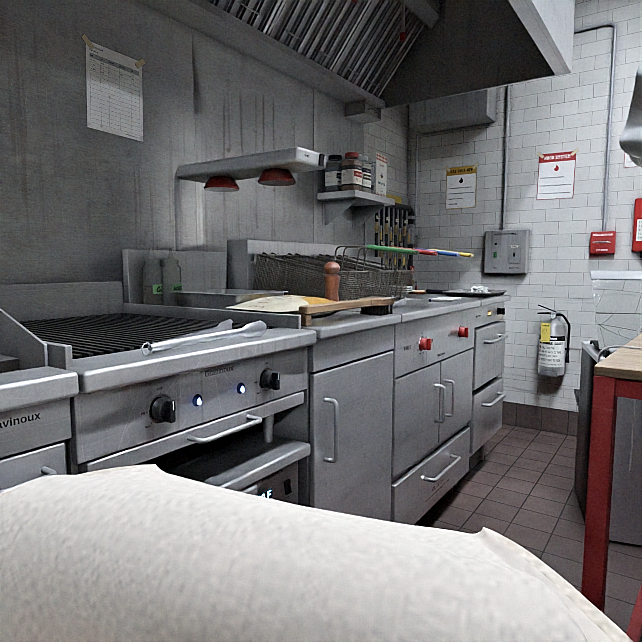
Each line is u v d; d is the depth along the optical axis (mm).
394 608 348
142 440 889
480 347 2392
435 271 3661
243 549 402
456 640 328
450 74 2805
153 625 392
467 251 3518
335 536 404
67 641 425
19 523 482
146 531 435
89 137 1705
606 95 2979
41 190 1588
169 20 1938
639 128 977
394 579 364
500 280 3408
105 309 1628
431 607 345
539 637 320
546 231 3223
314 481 1324
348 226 3074
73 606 425
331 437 1376
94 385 776
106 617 410
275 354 1175
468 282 3532
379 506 1637
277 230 2533
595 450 806
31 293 1438
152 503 463
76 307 1549
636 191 2934
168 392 930
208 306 1641
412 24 2735
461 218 3523
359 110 2909
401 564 375
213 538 415
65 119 1636
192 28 2025
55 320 1434
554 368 3123
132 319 1463
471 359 2309
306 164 1492
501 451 2963
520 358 3377
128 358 870
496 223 3392
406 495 1806
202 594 387
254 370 1119
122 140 1806
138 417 880
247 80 2299
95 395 811
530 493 2417
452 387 2033
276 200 2513
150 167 1908
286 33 2259
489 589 352
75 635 422
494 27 2655
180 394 953
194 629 379
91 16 1686
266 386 1134
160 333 1169
